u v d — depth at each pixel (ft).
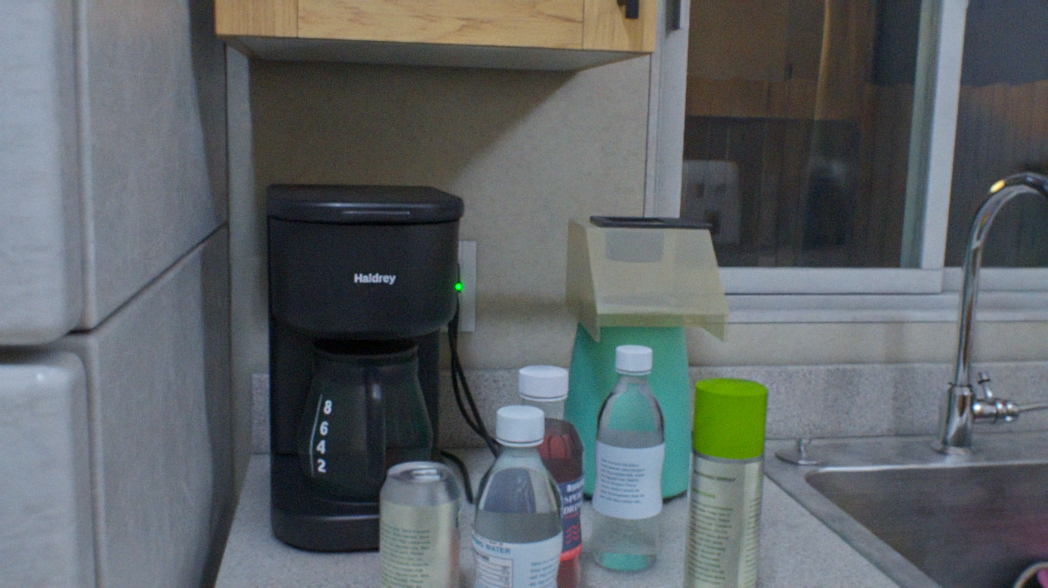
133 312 2.152
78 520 1.697
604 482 3.069
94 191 1.811
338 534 3.132
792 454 4.187
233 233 4.014
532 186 4.191
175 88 2.685
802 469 4.076
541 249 4.239
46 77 1.551
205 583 3.261
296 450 3.682
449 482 2.704
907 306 4.716
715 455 2.591
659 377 3.590
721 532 2.609
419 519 2.647
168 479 2.579
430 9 2.986
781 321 4.478
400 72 4.028
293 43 3.114
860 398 4.530
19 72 1.528
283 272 3.112
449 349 4.238
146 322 2.294
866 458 4.237
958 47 4.594
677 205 4.482
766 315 4.462
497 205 4.178
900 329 4.583
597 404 3.612
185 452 2.859
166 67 2.546
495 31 3.029
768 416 4.465
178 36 2.730
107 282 1.912
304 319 3.077
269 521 3.408
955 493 4.204
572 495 2.720
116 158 1.987
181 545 2.781
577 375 3.689
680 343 3.663
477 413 4.016
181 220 2.792
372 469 3.056
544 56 3.380
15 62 1.525
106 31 1.897
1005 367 4.634
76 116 1.759
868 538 3.381
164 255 2.526
